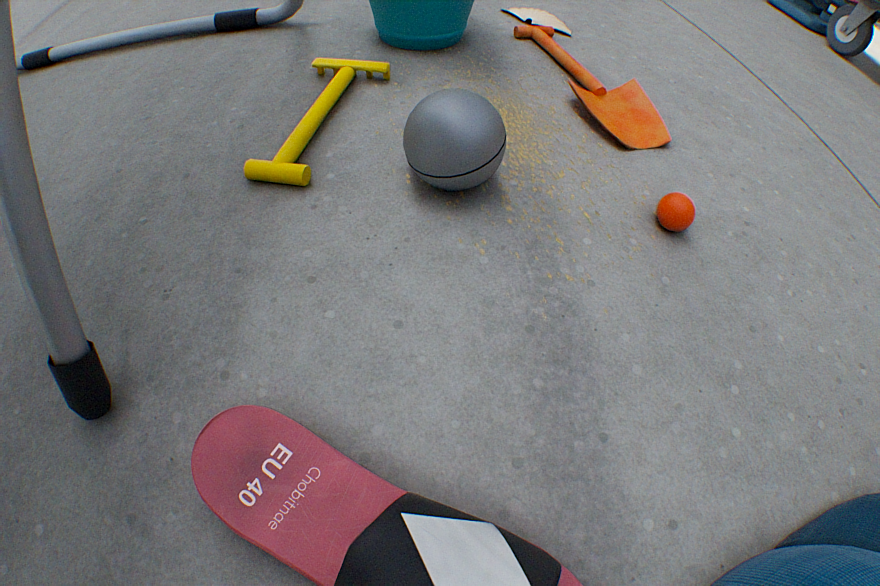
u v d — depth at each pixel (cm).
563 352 24.4
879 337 26.0
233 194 30.7
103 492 18.3
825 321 26.6
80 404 18.6
